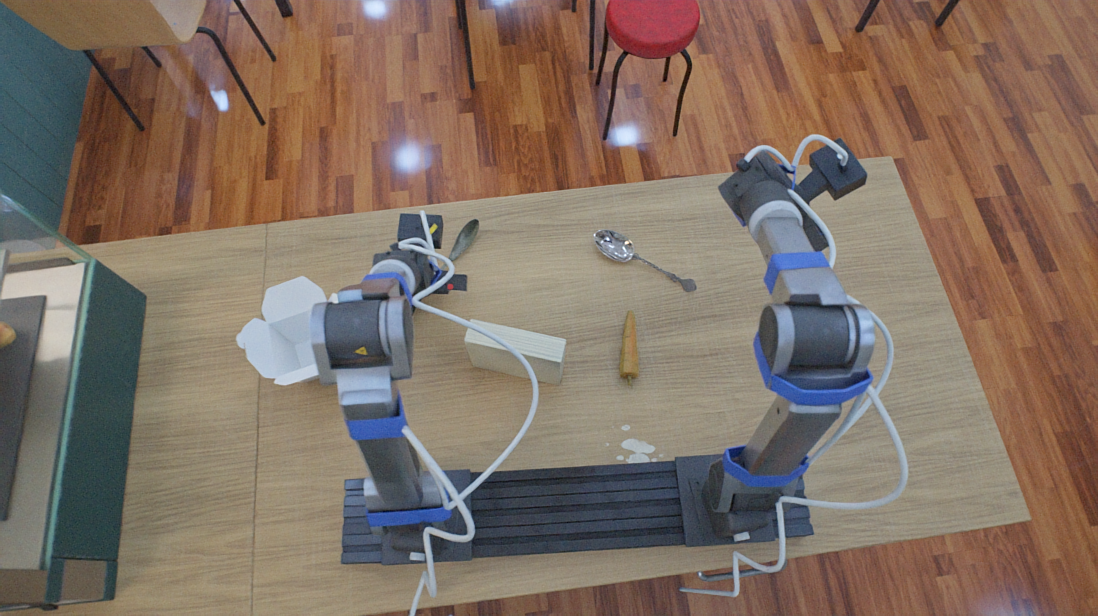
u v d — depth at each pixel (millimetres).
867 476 993
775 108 2411
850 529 964
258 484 996
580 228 1166
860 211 1176
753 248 1148
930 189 2270
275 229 1171
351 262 1144
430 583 791
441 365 1069
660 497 946
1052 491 1864
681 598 1767
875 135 2361
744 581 1782
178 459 1011
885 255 1141
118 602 930
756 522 843
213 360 1075
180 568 949
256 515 978
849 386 623
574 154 2335
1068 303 2096
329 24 2592
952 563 1792
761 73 2476
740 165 775
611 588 1779
